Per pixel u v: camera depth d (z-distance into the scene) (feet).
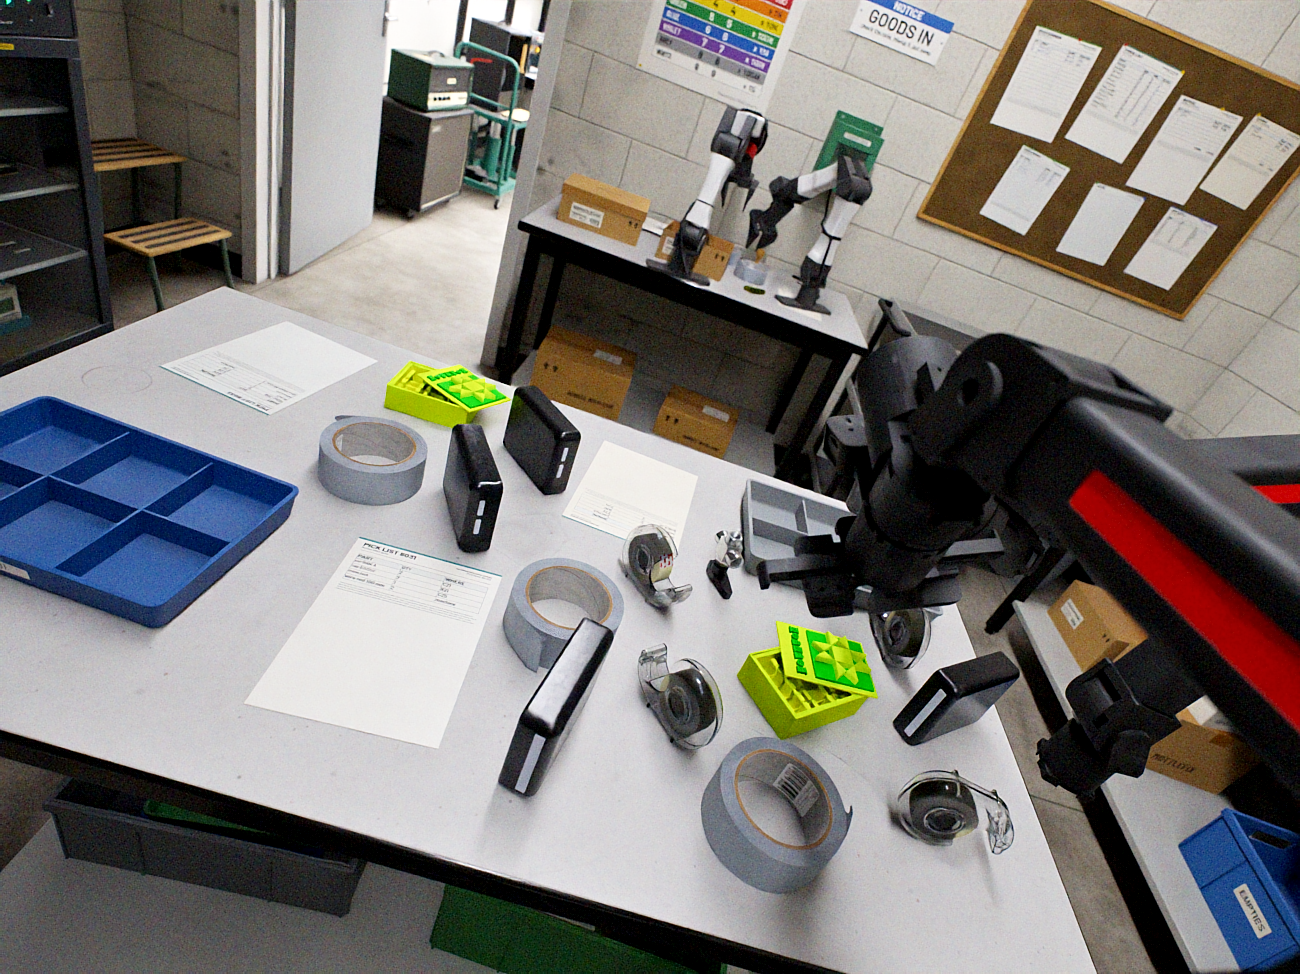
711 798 1.805
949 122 7.418
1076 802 6.355
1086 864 5.799
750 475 3.477
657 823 1.787
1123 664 2.190
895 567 1.360
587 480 2.959
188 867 3.118
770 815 1.915
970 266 8.178
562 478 2.756
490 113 14.813
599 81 7.580
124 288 8.154
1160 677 2.066
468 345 9.835
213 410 2.542
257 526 2.012
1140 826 5.532
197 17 7.683
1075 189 7.589
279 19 7.983
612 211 6.872
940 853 1.997
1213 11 6.677
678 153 7.878
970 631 8.074
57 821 2.945
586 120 7.802
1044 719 7.191
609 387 7.925
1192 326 8.260
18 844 3.591
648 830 1.763
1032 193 7.655
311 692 1.767
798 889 1.759
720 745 2.054
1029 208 7.738
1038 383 0.941
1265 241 7.688
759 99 7.494
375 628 1.989
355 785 1.618
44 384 2.366
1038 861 2.089
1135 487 0.791
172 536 1.974
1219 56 6.819
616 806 1.788
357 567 2.152
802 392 9.275
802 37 7.159
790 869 1.666
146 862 3.116
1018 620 8.624
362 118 10.696
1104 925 5.363
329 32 8.908
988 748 2.421
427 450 2.519
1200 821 5.813
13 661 1.595
